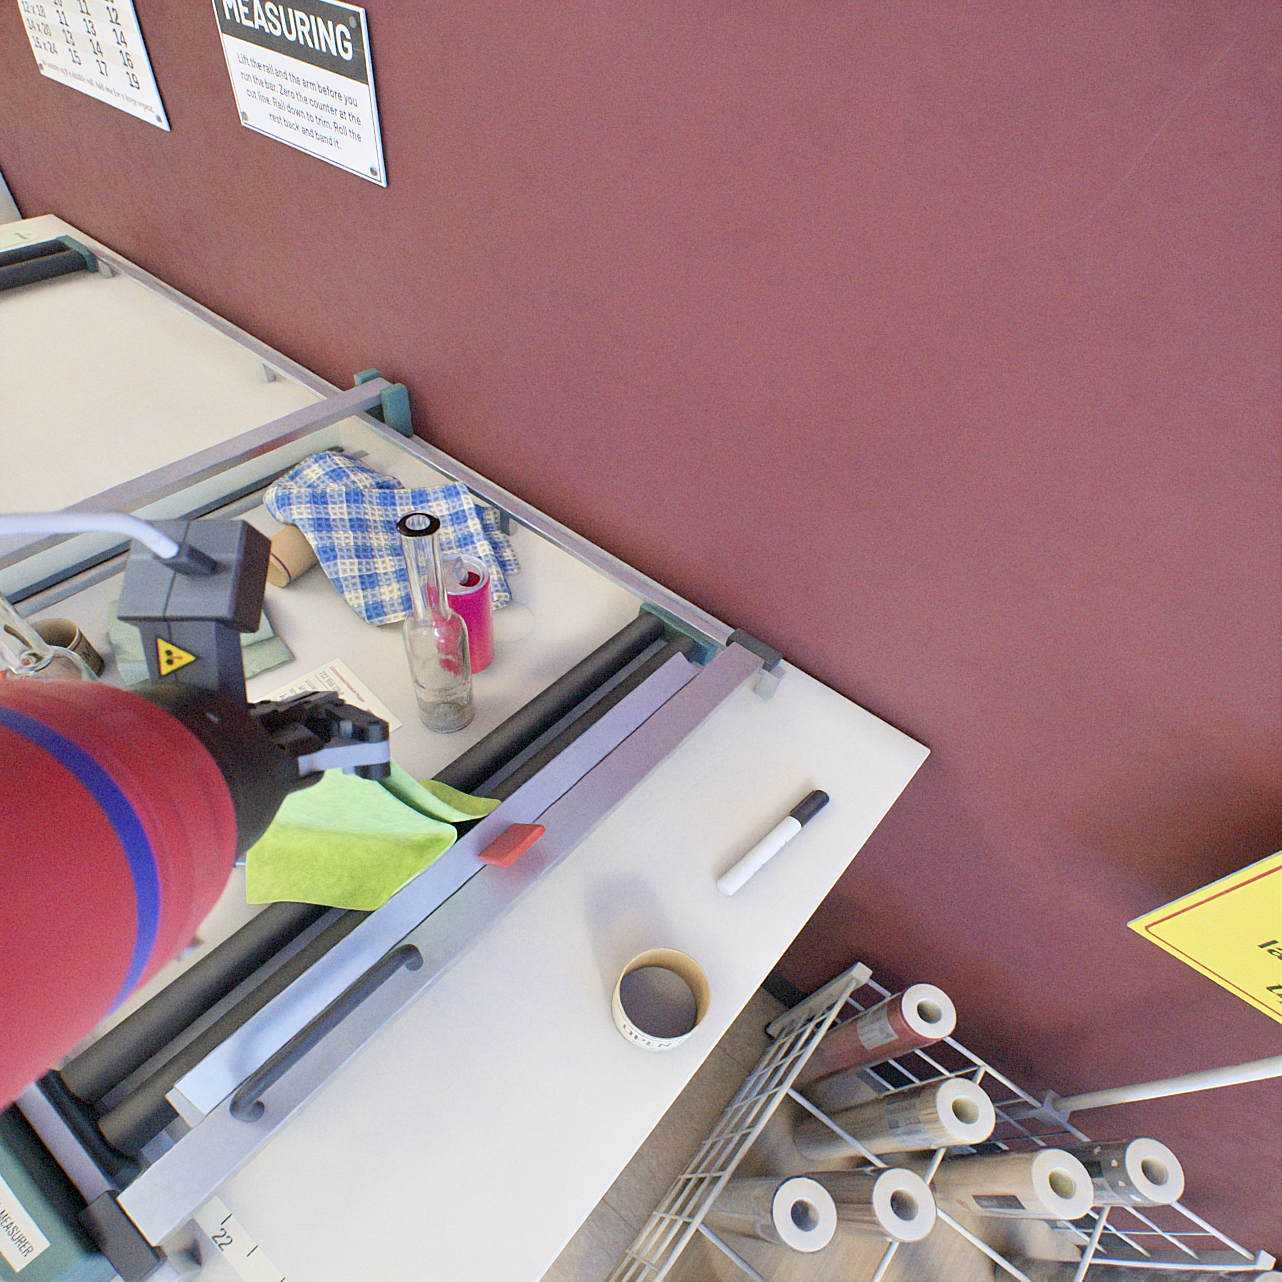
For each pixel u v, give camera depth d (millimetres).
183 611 265
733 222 541
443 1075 512
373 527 794
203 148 902
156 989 527
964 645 642
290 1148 475
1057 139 397
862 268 504
